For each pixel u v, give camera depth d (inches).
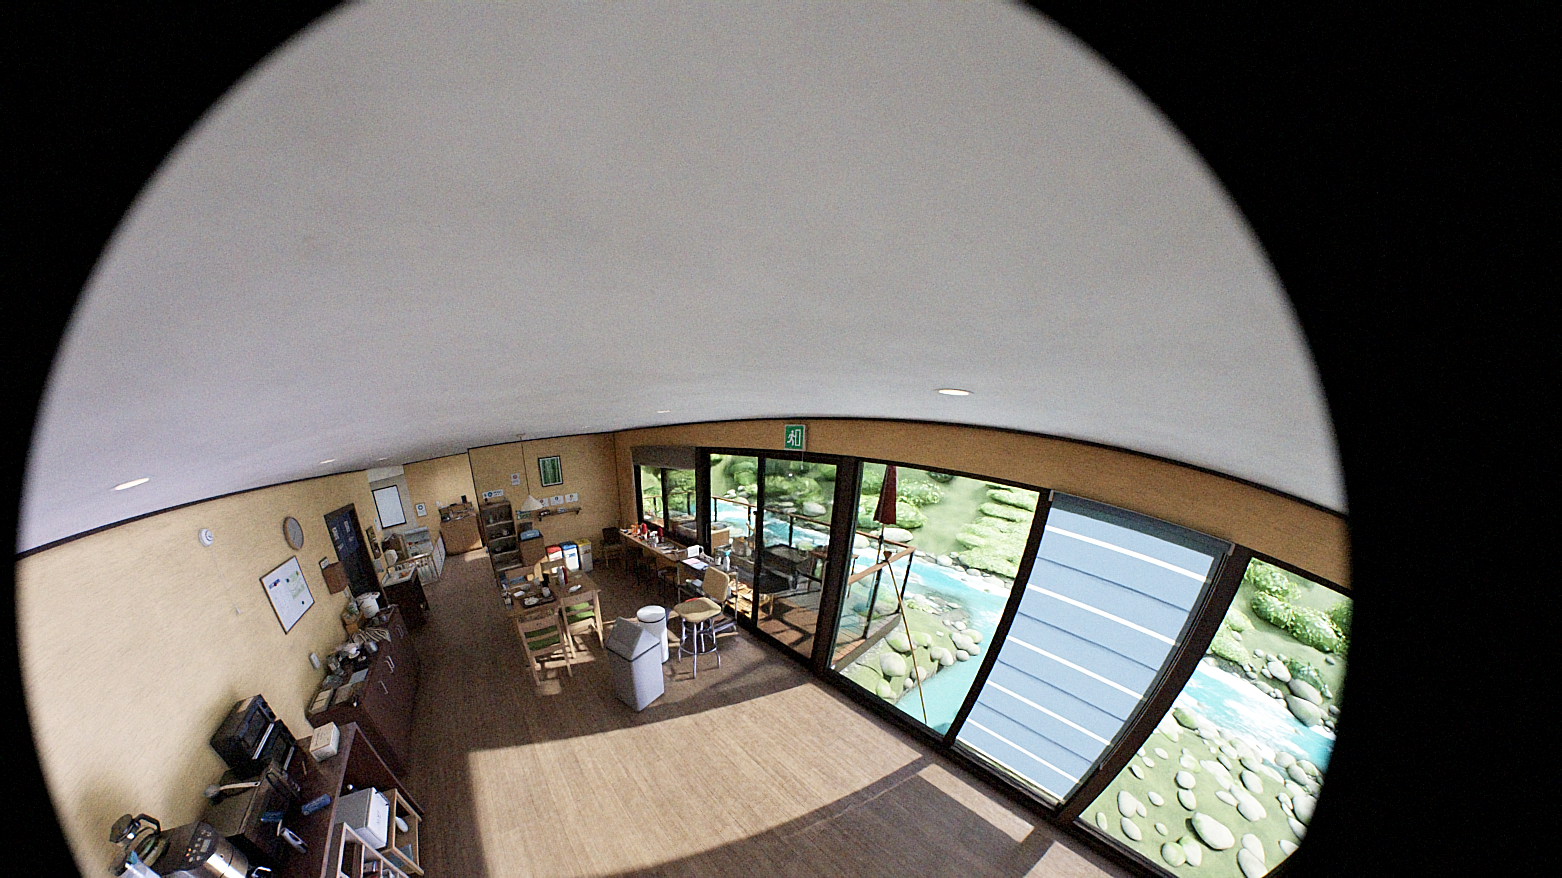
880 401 46.88
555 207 5.75
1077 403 19.52
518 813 80.24
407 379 18.00
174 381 4.83
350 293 6.50
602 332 16.84
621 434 226.72
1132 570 40.28
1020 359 14.07
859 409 63.82
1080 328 7.83
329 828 35.93
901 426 79.08
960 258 6.68
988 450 62.10
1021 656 65.16
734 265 9.66
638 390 41.74
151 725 18.52
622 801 85.97
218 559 42.19
